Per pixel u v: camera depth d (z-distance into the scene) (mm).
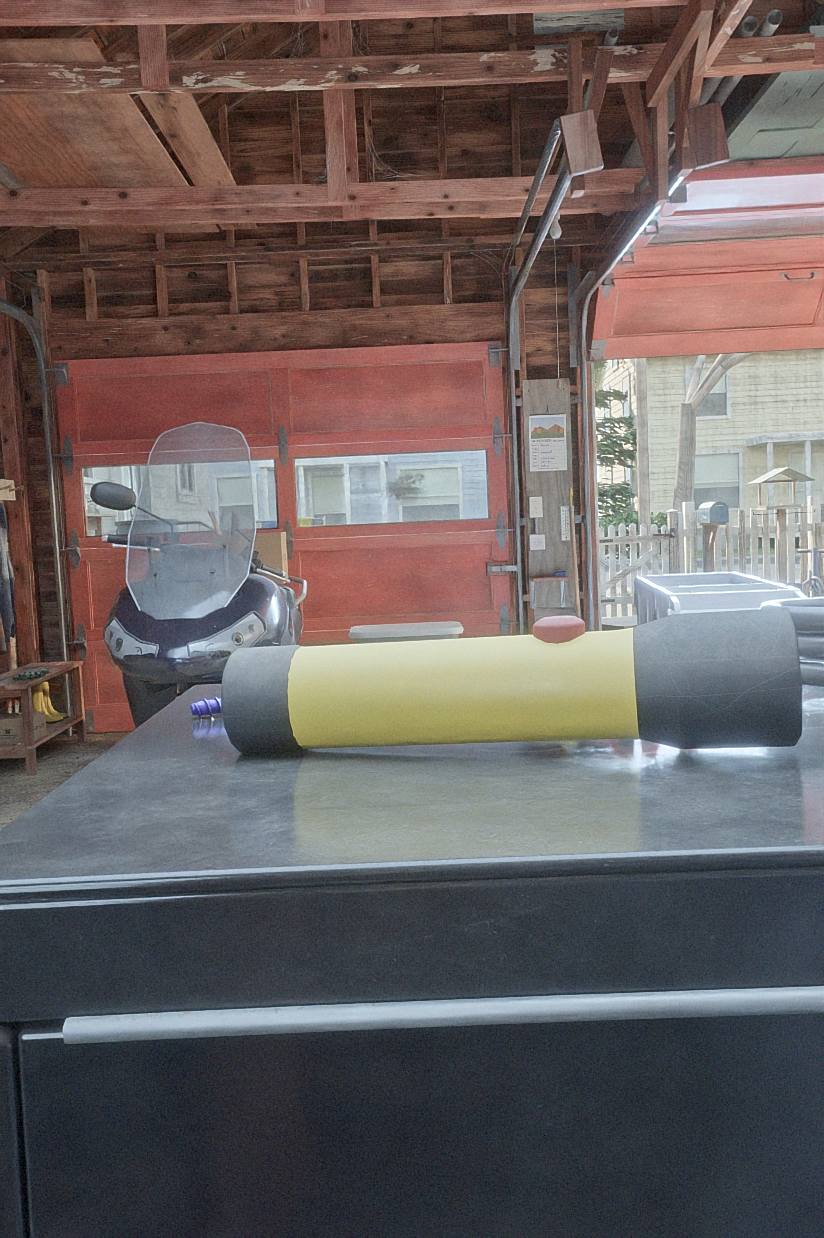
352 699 338
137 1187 243
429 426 6313
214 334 6314
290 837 259
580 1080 240
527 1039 239
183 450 6342
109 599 6415
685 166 3680
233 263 6281
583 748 343
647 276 5857
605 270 5350
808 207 4713
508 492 6384
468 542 6364
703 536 11384
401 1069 240
